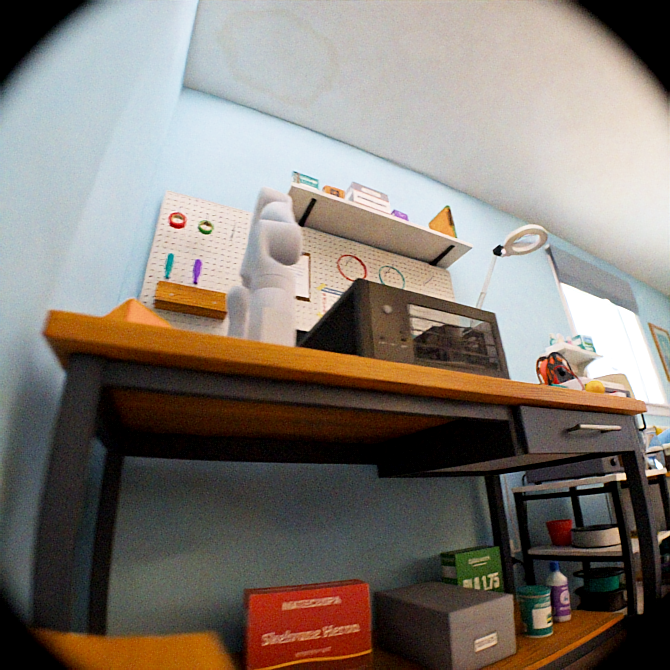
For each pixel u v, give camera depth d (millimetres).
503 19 1392
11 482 436
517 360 1919
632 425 995
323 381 606
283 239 756
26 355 455
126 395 652
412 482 1361
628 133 1876
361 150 2048
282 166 1718
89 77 462
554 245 2678
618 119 1800
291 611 768
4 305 367
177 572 938
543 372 1646
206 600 939
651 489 1375
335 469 1252
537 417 794
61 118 410
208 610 931
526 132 1934
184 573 944
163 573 922
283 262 791
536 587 923
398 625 852
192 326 1204
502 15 1376
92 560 787
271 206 933
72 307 644
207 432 985
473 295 1967
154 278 1210
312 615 780
